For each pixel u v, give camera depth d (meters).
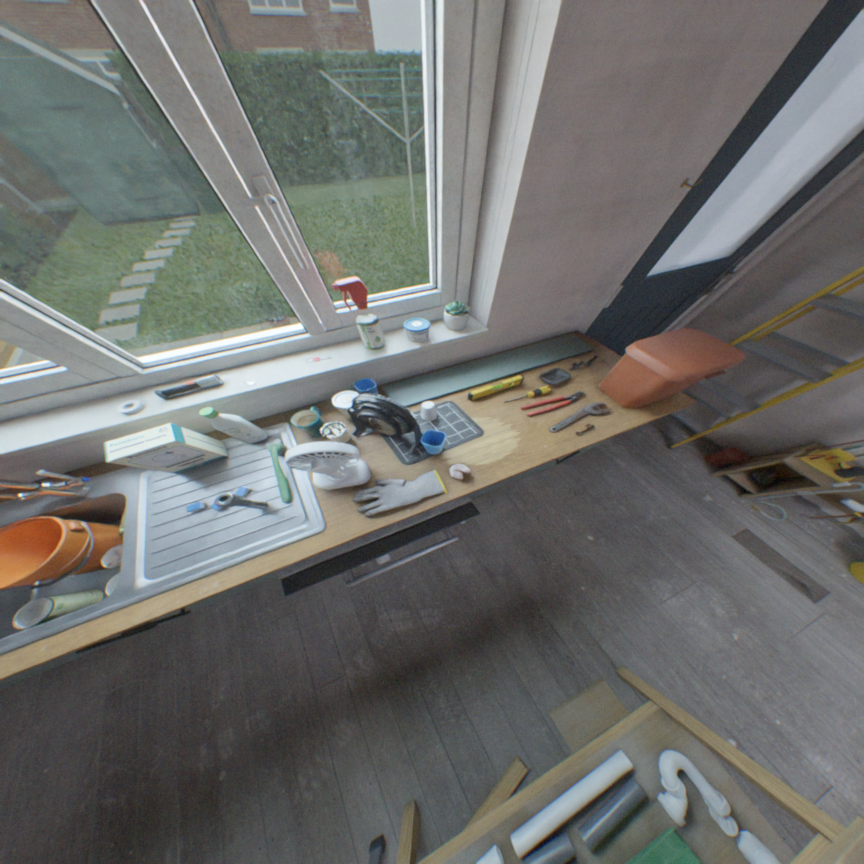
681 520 1.457
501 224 0.586
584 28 0.357
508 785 0.908
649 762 0.799
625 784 0.768
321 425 0.737
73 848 0.854
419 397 0.855
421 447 0.753
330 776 0.936
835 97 0.618
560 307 0.909
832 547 1.366
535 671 1.095
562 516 1.477
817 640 1.144
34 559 0.665
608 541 1.396
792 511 1.479
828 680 1.069
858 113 0.684
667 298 1.185
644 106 0.465
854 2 0.459
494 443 0.762
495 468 0.714
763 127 0.608
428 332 0.787
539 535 1.418
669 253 0.910
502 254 0.630
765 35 0.440
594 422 0.804
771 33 0.440
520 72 0.405
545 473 1.638
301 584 0.631
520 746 0.974
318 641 1.161
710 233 0.897
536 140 0.450
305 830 0.870
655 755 0.807
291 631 1.183
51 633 0.507
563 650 1.134
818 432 1.300
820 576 1.289
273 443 0.730
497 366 0.941
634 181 0.588
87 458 0.710
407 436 0.763
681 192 0.665
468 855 0.707
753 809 0.746
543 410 0.818
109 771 0.949
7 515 0.649
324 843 0.854
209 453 0.693
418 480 0.676
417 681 1.083
